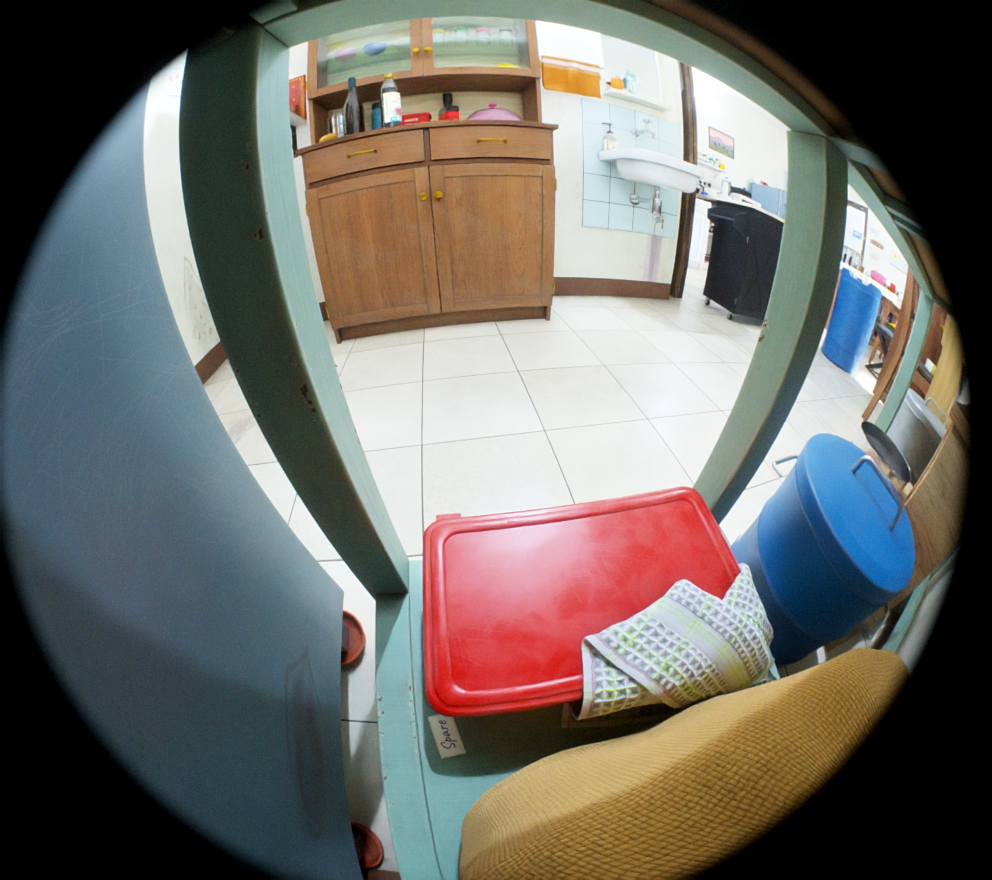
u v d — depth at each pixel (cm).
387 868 13.0
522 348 116.1
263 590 22.7
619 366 105.3
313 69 52.6
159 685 7.8
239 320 12.3
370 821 20.5
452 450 77.5
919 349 18.8
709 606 18.7
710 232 264.3
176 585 12.8
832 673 5.4
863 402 90.3
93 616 5.5
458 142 81.6
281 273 11.7
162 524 13.0
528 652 20.2
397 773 17.3
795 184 10.6
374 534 24.4
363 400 95.5
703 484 32.3
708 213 128.9
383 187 90.0
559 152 112.7
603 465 71.6
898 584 9.8
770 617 25.3
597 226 139.6
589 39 61.2
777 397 20.4
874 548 14.1
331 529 23.4
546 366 105.6
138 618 8.7
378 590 31.2
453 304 124.8
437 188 93.1
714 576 22.6
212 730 9.7
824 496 20.7
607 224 138.9
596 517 28.9
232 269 10.6
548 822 5.9
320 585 34.3
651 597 22.4
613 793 6.4
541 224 106.5
